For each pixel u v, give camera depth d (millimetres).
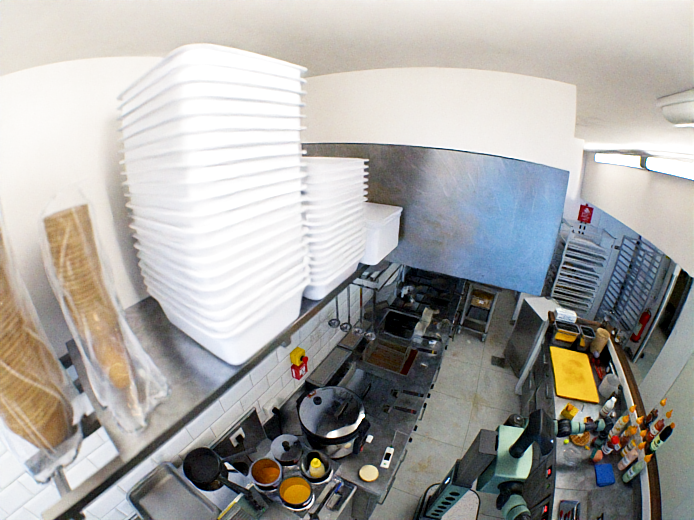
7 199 264
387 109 938
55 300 422
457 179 920
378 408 1580
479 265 992
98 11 189
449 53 629
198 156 306
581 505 740
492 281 987
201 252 357
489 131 801
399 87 883
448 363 3117
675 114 279
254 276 448
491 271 976
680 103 240
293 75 406
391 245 1002
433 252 1067
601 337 1744
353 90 965
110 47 338
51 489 289
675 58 141
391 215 914
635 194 1340
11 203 277
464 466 1047
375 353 2124
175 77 262
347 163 640
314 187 563
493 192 873
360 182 693
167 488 682
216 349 466
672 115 295
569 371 1676
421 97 863
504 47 493
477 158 857
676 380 1155
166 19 325
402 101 900
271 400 1345
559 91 622
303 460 1036
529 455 896
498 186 857
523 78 668
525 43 431
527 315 2748
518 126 745
